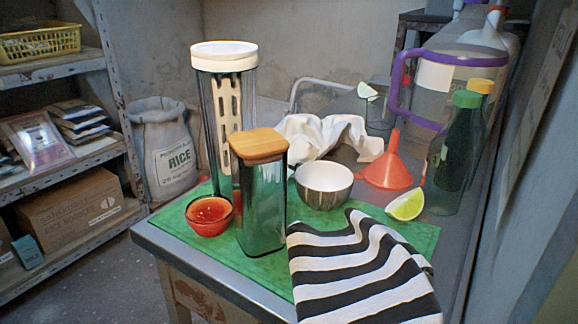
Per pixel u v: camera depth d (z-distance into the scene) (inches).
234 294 17.13
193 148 76.25
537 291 5.81
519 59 44.54
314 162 23.95
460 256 19.35
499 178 19.29
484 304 10.60
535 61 20.44
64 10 58.51
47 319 50.91
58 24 52.77
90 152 54.69
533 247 7.04
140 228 21.03
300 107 79.16
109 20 65.55
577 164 5.91
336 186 23.93
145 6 71.03
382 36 62.68
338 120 32.21
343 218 21.98
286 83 78.60
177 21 78.81
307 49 72.12
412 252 18.67
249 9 75.86
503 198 13.08
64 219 55.88
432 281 17.73
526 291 6.48
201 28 85.43
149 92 77.83
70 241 57.95
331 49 69.18
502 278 9.17
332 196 20.88
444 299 16.75
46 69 45.63
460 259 19.14
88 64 50.14
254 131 17.49
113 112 71.69
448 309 15.78
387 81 47.09
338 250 18.90
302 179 23.78
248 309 16.98
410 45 60.68
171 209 22.52
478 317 10.89
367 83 47.50
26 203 54.19
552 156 8.01
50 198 55.50
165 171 69.65
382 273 16.72
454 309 13.96
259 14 74.99
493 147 27.40
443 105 26.10
